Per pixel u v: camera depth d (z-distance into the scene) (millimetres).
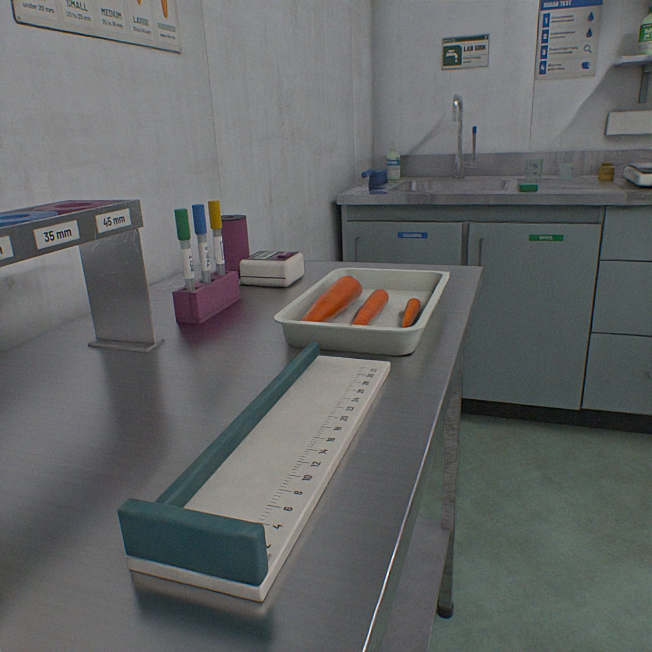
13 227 533
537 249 1931
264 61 1508
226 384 647
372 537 395
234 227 1044
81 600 352
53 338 823
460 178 2455
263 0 1478
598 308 1930
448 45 2412
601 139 2348
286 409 557
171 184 1149
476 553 1557
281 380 581
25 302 825
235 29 1350
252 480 446
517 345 2064
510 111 2424
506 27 2324
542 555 1538
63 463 503
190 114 1195
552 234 1900
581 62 2276
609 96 2288
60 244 590
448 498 1244
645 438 2070
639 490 1784
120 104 988
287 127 1684
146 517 352
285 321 727
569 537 1599
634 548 1546
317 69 1886
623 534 1600
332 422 529
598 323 1947
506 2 2295
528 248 1940
